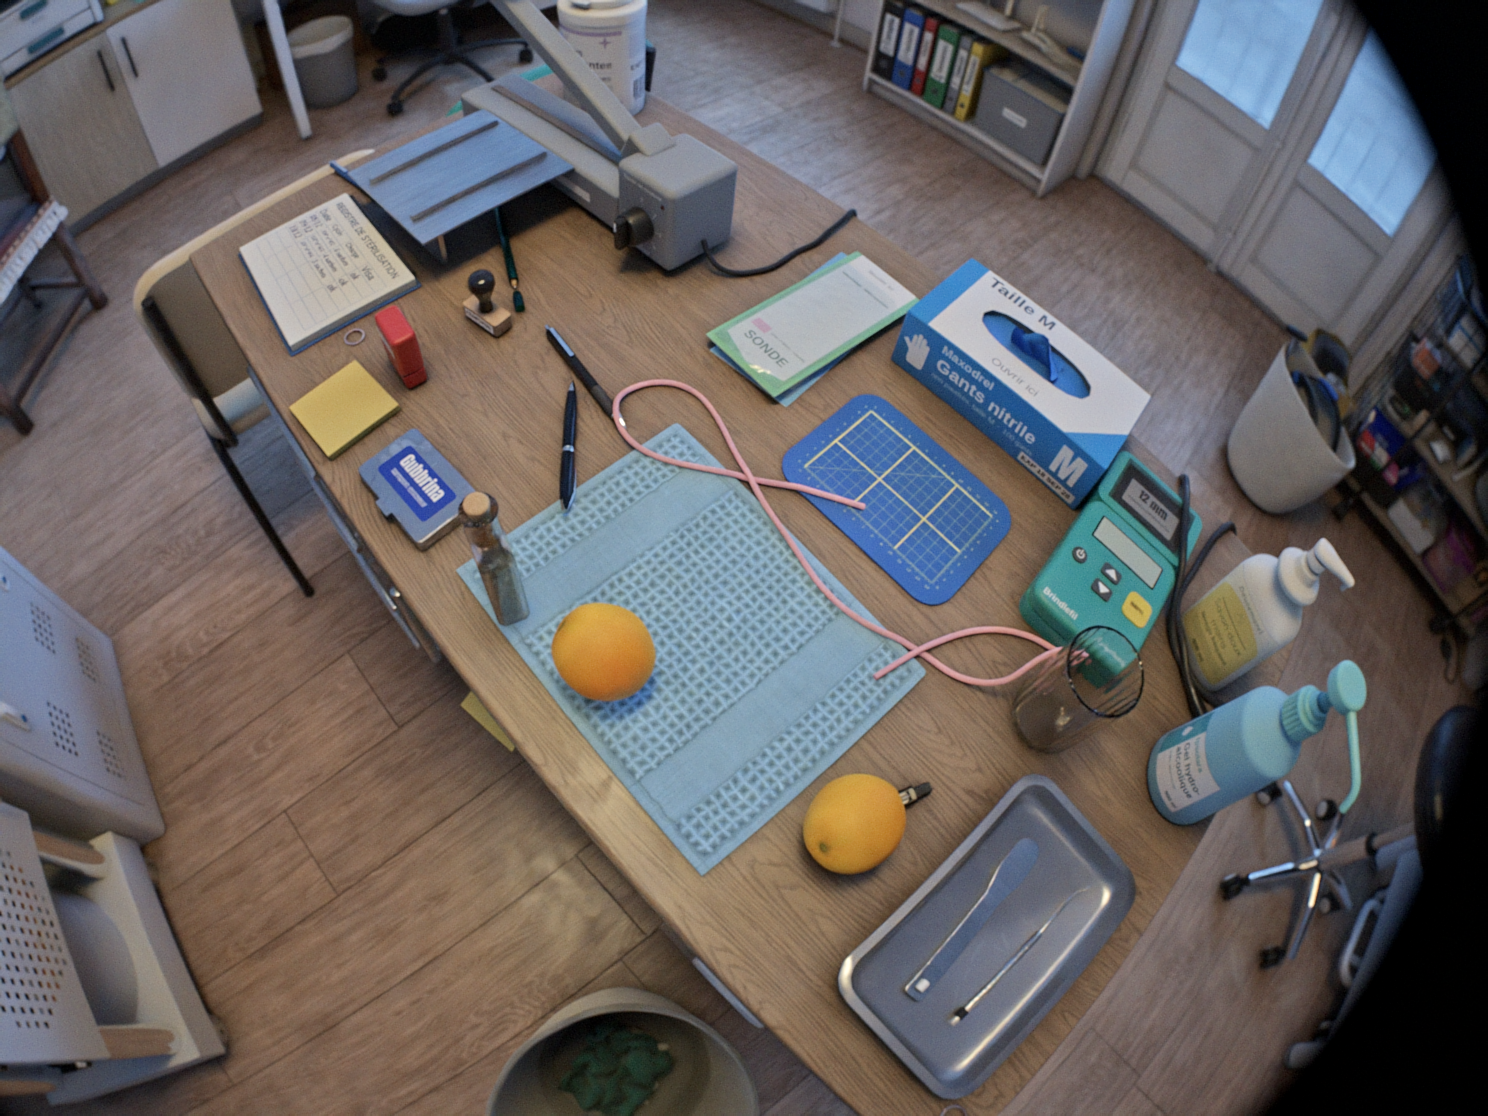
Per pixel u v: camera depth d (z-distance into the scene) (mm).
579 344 709
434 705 1404
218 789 1298
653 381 679
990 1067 370
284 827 1269
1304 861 1009
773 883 468
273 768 1328
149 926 1032
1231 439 1662
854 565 590
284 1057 1033
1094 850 450
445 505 604
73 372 1880
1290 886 1095
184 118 2241
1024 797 485
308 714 1388
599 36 806
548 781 508
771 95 2520
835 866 431
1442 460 1210
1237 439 1624
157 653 1442
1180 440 1725
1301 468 1405
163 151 2269
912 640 557
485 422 663
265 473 1679
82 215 2184
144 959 979
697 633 560
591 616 497
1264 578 442
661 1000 962
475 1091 1028
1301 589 407
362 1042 1064
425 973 1141
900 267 771
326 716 1387
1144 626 518
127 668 1420
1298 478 1425
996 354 620
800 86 2567
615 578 583
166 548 1575
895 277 762
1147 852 455
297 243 786
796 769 506
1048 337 633
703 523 607
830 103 2505
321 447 642
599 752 515
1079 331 1920
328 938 1164
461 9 3007
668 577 583
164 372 1858
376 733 1373
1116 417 586
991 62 2176
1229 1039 940
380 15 2910
